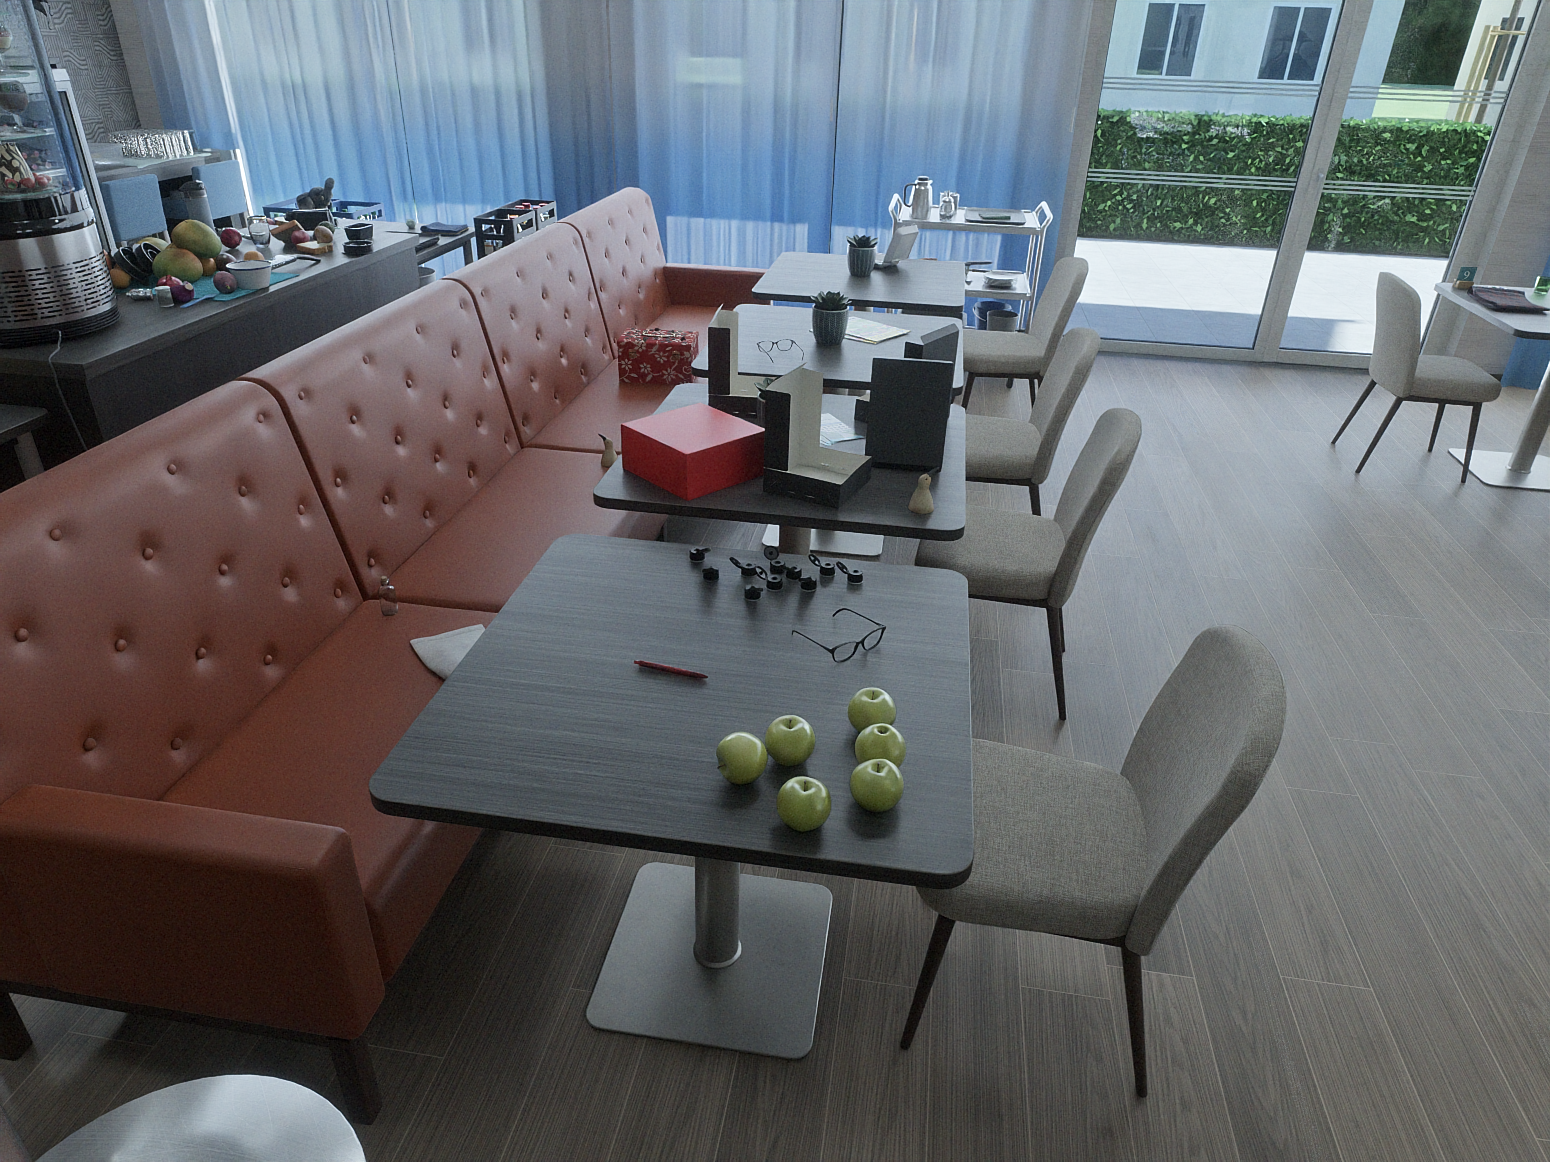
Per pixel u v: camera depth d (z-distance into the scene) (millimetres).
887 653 1869
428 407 2963
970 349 4646
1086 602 3575
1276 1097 1931
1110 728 2935
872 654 1865
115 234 5658
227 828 1591
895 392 2579
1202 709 1805
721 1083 1925
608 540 2239
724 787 1532
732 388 3117
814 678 1791
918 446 2603
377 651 2368
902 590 2078
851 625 1952
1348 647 3359
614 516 3042
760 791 1526
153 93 6441
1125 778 2020
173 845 1560
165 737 1953
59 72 5166
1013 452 3538
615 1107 1877
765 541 3899
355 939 1662
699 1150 1810
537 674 1779
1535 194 5497
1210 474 4640
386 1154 1788
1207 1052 2012
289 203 6369
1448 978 2186
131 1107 616
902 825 1470
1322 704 3069
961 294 4368
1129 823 1899
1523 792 2735
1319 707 3055
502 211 5390
